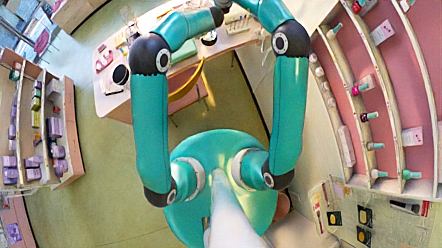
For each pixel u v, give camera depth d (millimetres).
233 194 240
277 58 290
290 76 282
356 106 367
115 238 1318
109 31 1580
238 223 129
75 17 1358
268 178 435
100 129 1444
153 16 809
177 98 797
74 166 1172
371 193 384
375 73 285
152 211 1385
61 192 1314
